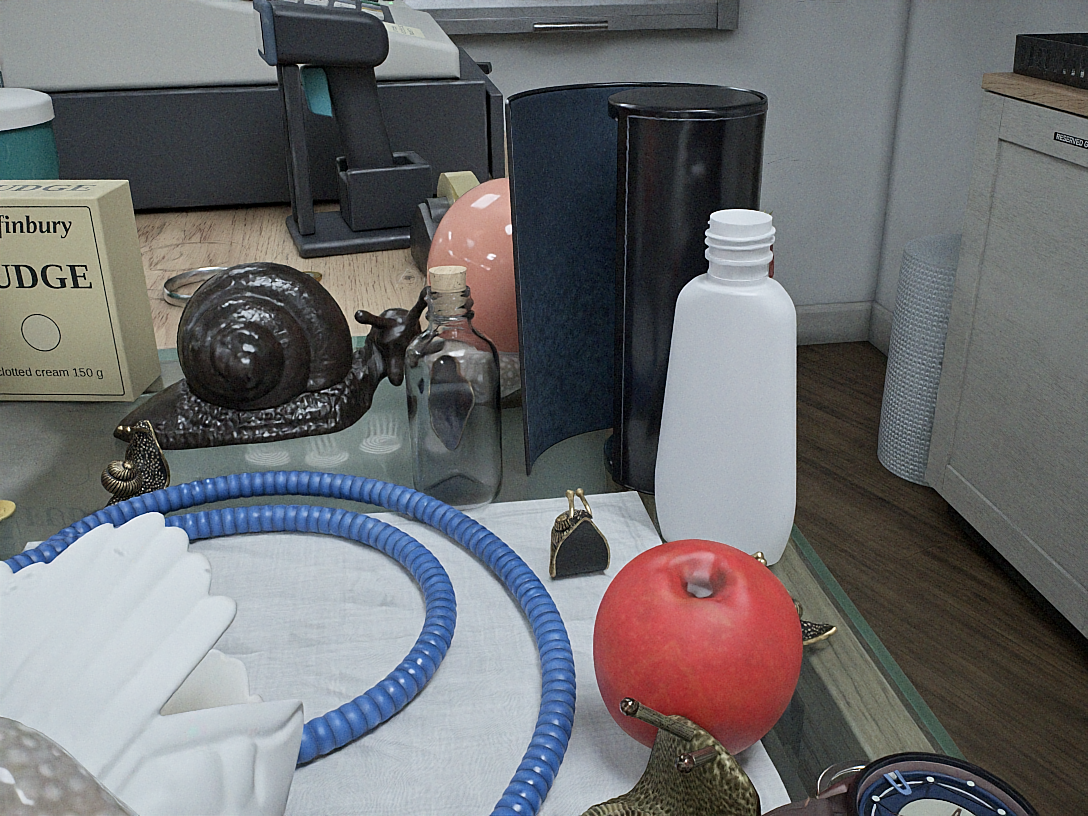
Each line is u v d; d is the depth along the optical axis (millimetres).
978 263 1965
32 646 224
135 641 229
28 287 542
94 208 523
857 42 2843
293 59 765
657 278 429
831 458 2502
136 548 246
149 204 928
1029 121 1777
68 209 524
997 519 1967
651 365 445
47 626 227
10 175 639
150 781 215
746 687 281
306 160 801
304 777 315
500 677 356
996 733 1652
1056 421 1781
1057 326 1758
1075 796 1531
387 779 314
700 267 425
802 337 3159
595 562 405
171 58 893
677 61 2787
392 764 319
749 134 412
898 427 2382
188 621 237
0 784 163
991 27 2465
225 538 439
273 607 394
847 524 2228
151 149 910
